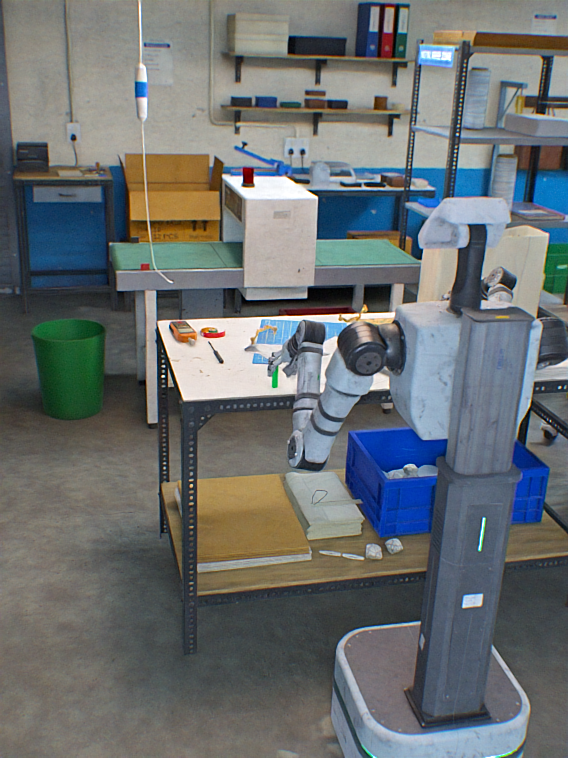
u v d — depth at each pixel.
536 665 2.695
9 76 5.751
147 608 2.887
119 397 4.549
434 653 2.023
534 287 3.051
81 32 5.756
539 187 6.948
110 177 5.638
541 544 2.939
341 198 6.594
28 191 6.043
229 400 2.400
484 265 2.960
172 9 5.836
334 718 2.355
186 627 2.641
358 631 2.401
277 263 4.044
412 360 1.869
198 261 4.122
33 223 6.129
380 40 5.993
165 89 6.011
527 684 2.612
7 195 5.935
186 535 2.523
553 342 1.992
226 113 6.166
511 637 2.818
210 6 5.866
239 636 2.770
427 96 6.464
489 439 1.839
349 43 6.190
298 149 6.350
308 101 6.081
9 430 4.124
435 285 2.962
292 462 2.114
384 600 2.979
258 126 6.237
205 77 6.044
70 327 4.402
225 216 4.483
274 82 6.166
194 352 2.726
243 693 2.530
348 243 4.619
